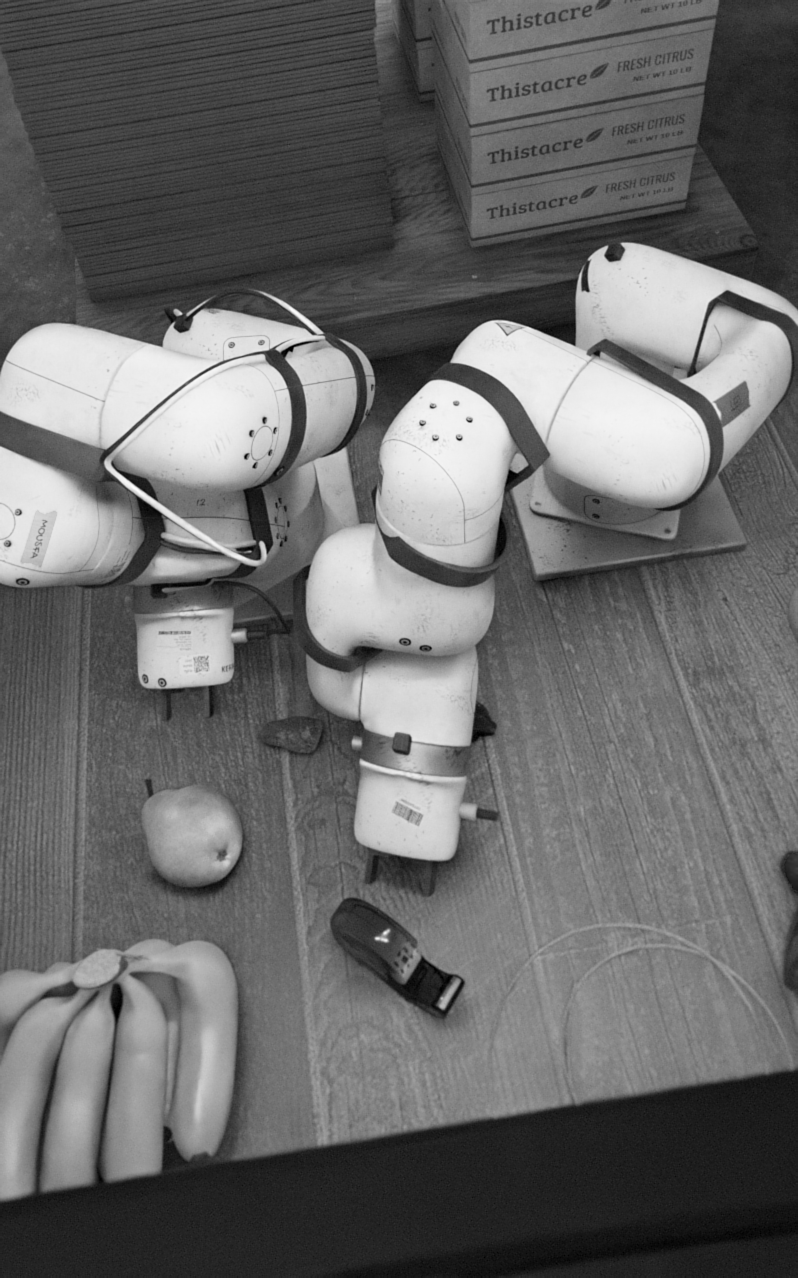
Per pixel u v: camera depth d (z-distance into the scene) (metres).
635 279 0.907
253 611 1.059
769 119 2.553
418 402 0.738
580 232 2.195
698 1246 0.118
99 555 0.759
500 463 0.724
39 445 0.711
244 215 2.107
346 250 2.204
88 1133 0.759
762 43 2.737
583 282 0.938
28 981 0.798
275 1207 0.117
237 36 1.842
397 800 0.841
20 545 0.714
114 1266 0.115
